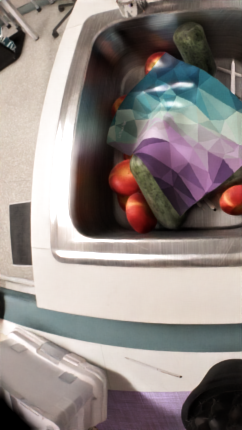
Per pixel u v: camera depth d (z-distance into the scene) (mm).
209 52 490
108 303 356
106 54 471
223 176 481
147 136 451
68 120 391
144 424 495
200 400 393
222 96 501
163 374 523
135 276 364
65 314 534
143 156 424
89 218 424
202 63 495
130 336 535
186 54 476
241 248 371
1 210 1241
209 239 372
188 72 500
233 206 478
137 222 433
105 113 495
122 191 452
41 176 379
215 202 532
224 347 539
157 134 450
